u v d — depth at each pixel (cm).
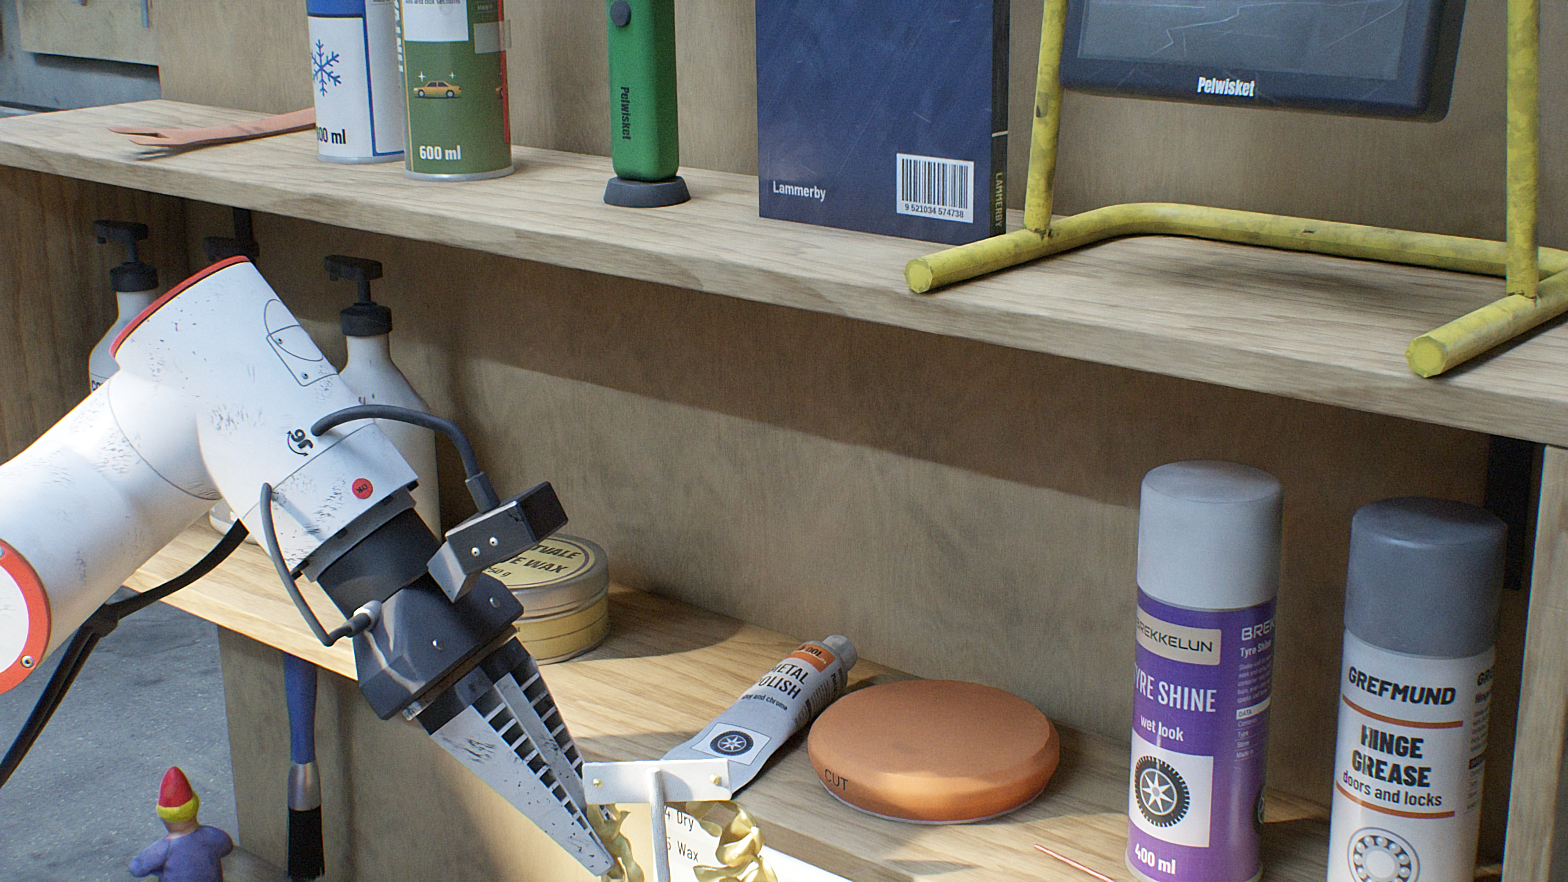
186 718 418.1
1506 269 80.2
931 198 98.6
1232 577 90.0
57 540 87.2
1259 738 93.3
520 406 138.8
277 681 167.7
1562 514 71.7
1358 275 90.7
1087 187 104.6
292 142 135.2
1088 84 86.7
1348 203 95.3
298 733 157.6
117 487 94.0
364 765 161.9
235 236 156.7
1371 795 87.8
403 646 91.4
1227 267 92.7
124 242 156.9
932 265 87.8
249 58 150.1
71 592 87.1
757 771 107.0
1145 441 105.8
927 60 96.9
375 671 91.7
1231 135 98.5
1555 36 87.2
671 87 109.3
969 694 111.0
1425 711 85.7
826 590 123.6
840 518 121.5
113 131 128.3
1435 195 92.4
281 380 93.4
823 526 122.5
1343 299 86.1
